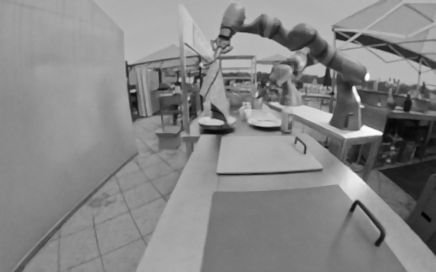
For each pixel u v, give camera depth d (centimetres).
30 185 77.0
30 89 78.6
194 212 32.8
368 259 15.5
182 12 71.8
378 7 143.1
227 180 44.4
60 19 93.1
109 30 172.4
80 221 113.0
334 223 24.8
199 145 69.5
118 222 122.4
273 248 22.3
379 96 203.8
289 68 113.9
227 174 47.3
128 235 110.3
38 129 89.6
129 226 120.0
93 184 157.9
